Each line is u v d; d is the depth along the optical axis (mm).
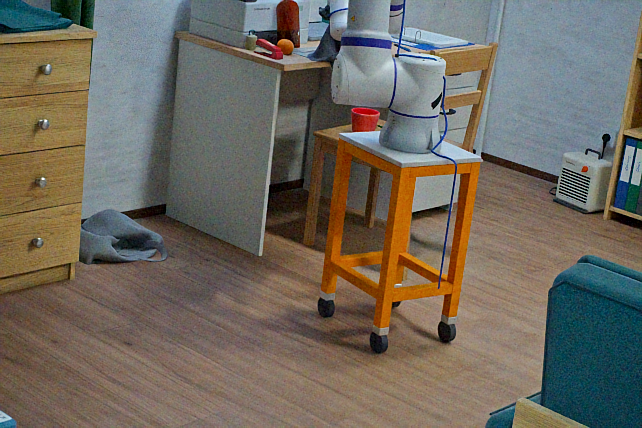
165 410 3582
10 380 3651
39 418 3457
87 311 4179
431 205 5540
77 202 4331
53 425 3428
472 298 4684
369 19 3963
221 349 4013
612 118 6065
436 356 4147
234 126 4844
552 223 5682
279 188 5669
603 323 2306
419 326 4375
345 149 4156
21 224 4180
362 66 3961
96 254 4578
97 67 4769
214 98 4898
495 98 6505
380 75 3972
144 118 5005
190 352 3966
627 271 2365
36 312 4126
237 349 4027
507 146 6497
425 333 4320
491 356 4197
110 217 4773
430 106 4024
